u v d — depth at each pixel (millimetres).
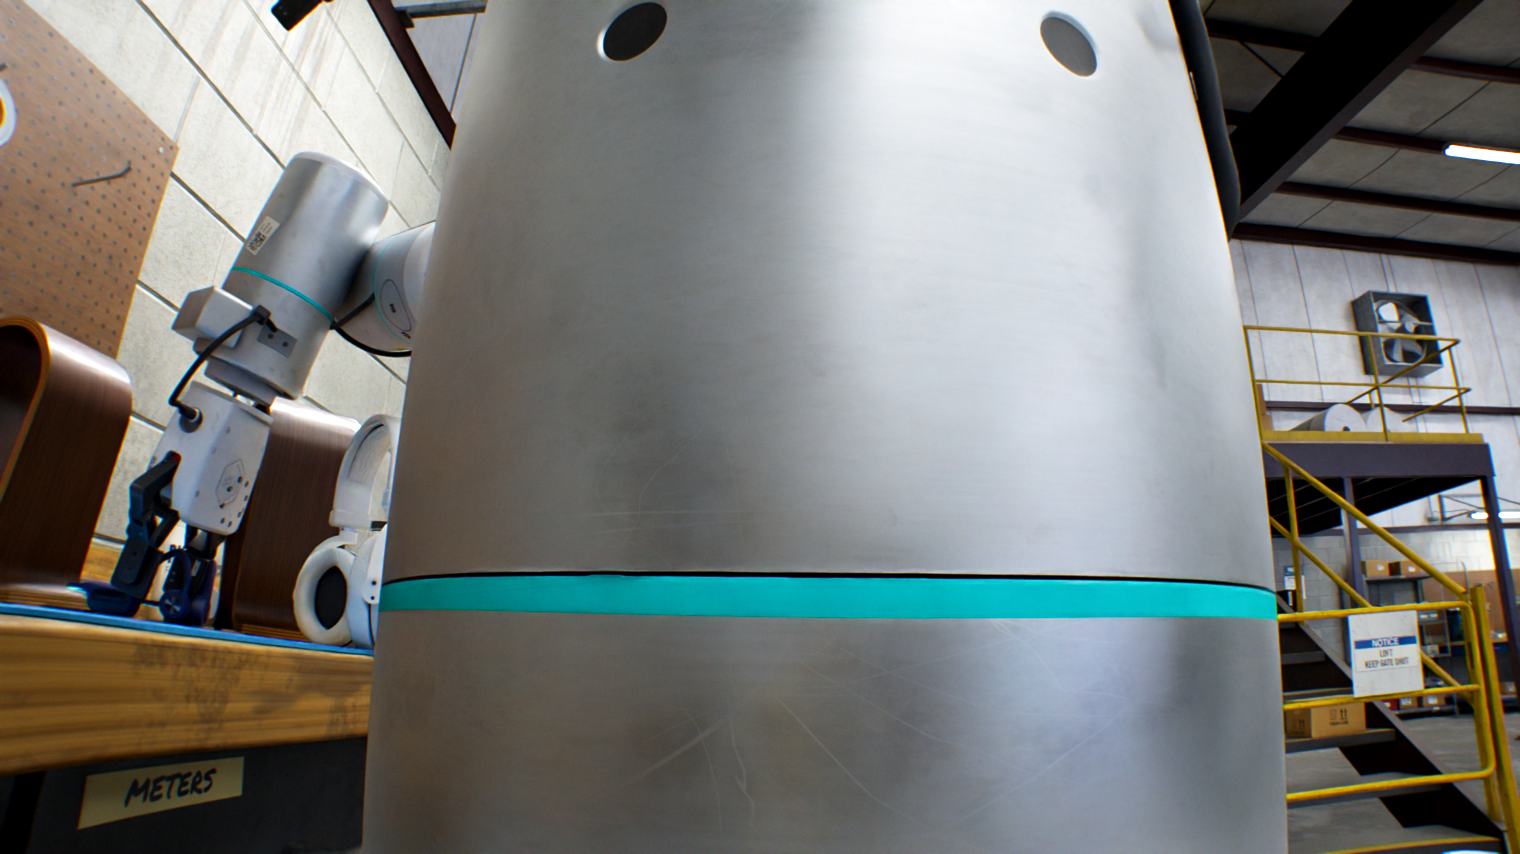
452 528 78
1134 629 67
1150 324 78
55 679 211
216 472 575
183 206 1269
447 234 99
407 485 89
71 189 982
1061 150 80
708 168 77
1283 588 9537
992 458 68
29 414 567
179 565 606
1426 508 9991
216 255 1384
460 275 91
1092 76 86
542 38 94
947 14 82
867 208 74
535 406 76
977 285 72
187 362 1308
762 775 60
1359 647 2576
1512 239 10628
